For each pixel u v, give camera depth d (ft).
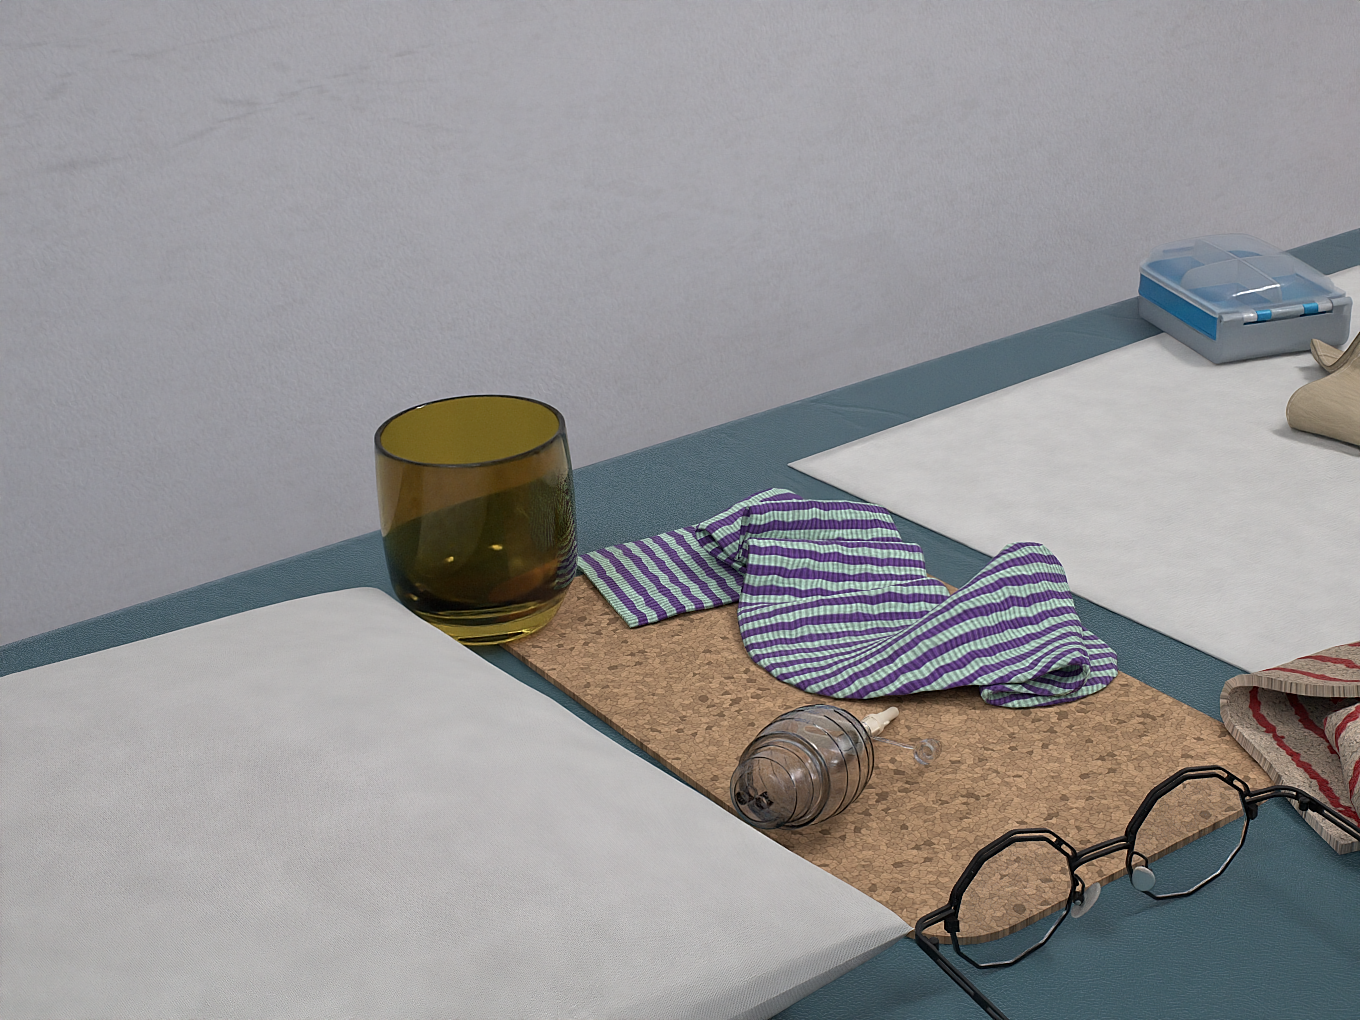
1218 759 2.287
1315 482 2.995
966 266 3.999
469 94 3.237
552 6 3.274
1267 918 2.027
